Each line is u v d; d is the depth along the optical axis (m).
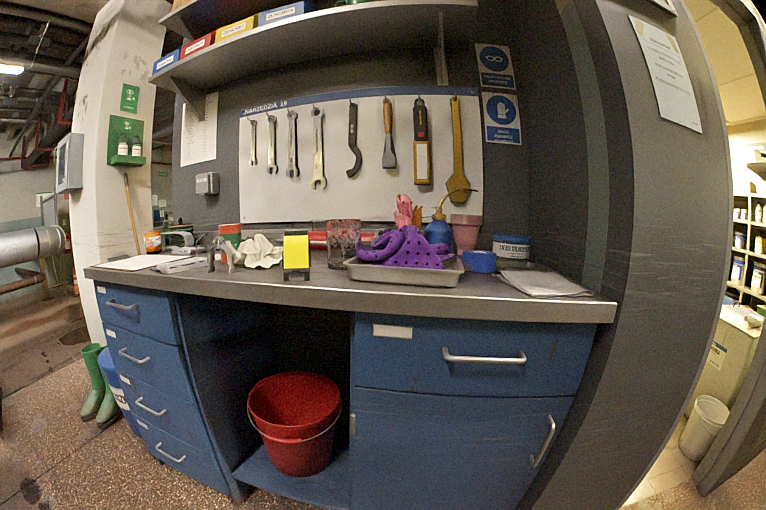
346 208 0.885
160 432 0.769
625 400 0.308
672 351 0.258
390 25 0.591
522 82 0.627
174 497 0.763
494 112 0.690
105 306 0.699
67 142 1.098
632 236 0.269
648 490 0.425
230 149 0.969
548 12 0.337
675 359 0.256
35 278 2.184
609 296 0.332
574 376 0.363
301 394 0.963
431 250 0.491
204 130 0.983
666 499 0.317
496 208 0.760
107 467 0.796
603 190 0.340
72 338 1.949
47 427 0.860
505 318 0.363
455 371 0.427
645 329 0.280
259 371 0.975
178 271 0.568
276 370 1.126
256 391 0.856
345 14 0.547
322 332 1.021
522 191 0.723
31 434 0.753
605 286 0.346
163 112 4.233
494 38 0.616
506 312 0.361
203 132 0.986
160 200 6.913
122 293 0.647
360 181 0.853
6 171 2.523
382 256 0.517
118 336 0.707
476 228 0.679
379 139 0.806
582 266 0.430
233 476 0.765
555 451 0.407
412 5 0.486
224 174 0.999
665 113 0.188
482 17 0.602
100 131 1.176
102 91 1.095
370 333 0.455
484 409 0.425
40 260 2.922
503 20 0.582
